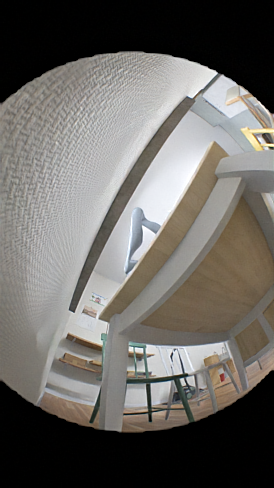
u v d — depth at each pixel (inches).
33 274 3.57
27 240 2.57
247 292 16.85
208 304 17.04
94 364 35.41
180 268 10.42
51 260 5.09
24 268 2.80
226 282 15.15
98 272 99.88
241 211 10.88
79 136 2.20
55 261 5.73
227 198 7.73
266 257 13.48
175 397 18.86
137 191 75.42
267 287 17.42
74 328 49.82
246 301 18.29
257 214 9.95
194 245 10.03
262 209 8.04
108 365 9.32
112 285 97.30
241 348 16.20
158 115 6.88
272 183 3.35
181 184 72.31
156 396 24.01
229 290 15.97
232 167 6.75
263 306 17.20
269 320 12.92
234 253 13.13
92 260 20.89
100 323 61.60
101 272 99.76
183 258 10.73
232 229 11.86
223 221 7.90
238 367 9.83
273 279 16.45
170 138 59.52
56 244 4.98
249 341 15.34
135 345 30.48
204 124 50.09
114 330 14.51
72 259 9.85
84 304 67.53
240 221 11.38
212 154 8.74
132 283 14.88
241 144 47.89
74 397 13.20
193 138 57.48
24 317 3.19
